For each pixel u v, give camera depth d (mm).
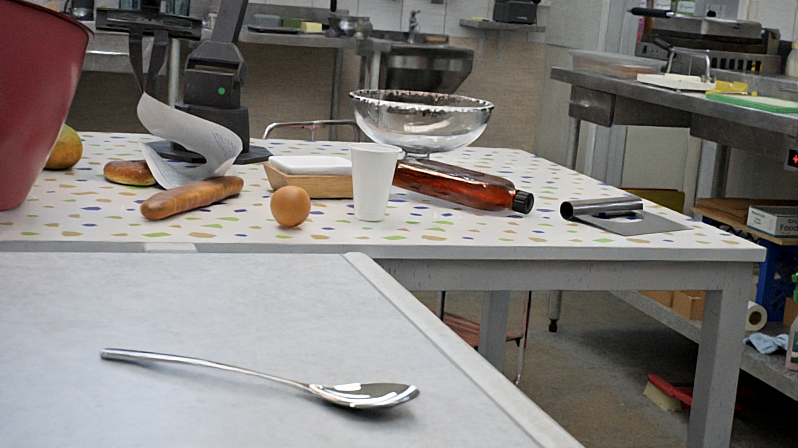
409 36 5325
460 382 706
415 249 1376
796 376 2702
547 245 1434
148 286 860
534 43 5601
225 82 1884
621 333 3966
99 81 4992
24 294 813
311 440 598
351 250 1352
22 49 1304
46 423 591
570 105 3745
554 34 5499
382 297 885
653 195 3849
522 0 5350
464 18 5458
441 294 2768
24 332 731
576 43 5276
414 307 859
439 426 632
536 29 5313
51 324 752
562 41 5414
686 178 5328
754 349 2894
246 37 4448
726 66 3616
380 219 1492
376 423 628
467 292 4339
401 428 624
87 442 572
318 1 5224
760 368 2784
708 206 3347
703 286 1522
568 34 5357
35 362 679
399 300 877
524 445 615
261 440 592
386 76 5075
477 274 1418
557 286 1455
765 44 3682
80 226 1324
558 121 5446
